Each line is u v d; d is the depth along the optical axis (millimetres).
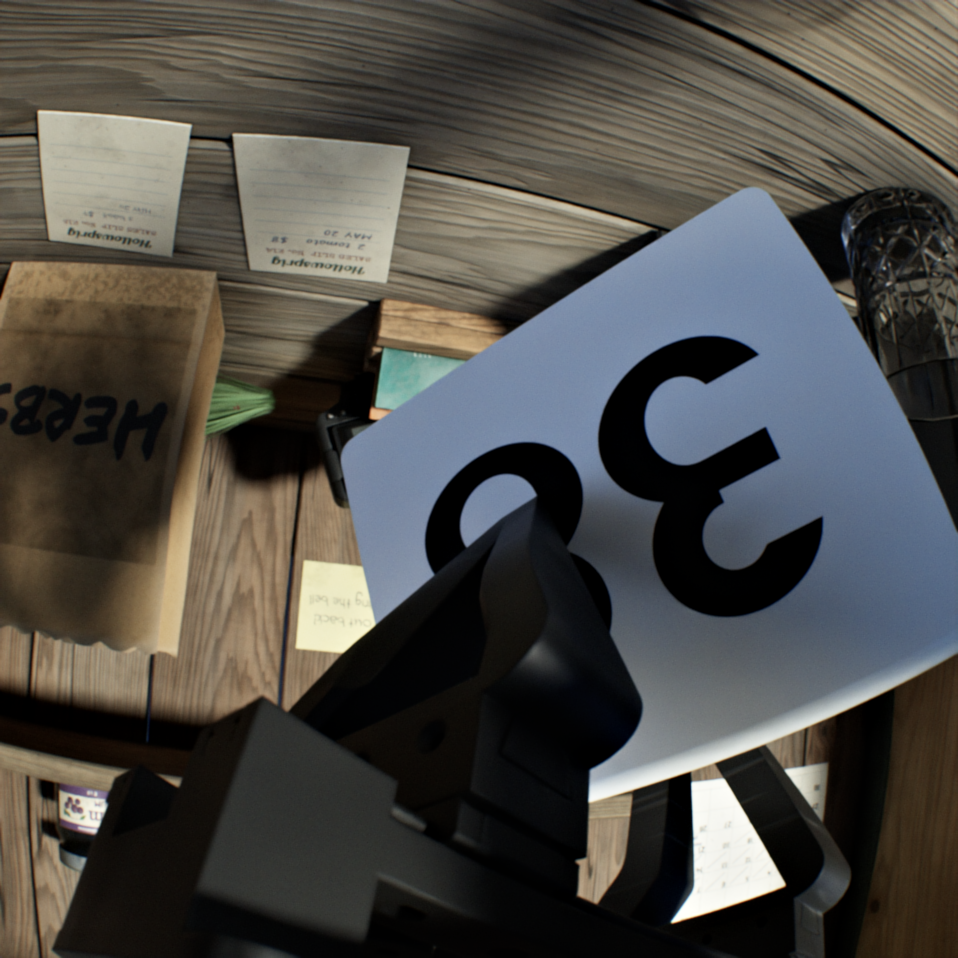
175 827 52
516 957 66
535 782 74
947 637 99
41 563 376
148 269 426
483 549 137
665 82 261
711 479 132
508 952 67
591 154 316
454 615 123
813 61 225
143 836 55
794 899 107
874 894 721
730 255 138
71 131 288
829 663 112
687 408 138
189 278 431
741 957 105
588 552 145
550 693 77
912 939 625
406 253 412
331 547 715
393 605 173
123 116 285
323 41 251
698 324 140
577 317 158
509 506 159
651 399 143
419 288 450
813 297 125
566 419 154
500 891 63
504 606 87
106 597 382
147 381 413
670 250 147
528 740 77
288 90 281
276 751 55
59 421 396
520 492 158
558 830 72
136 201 355
